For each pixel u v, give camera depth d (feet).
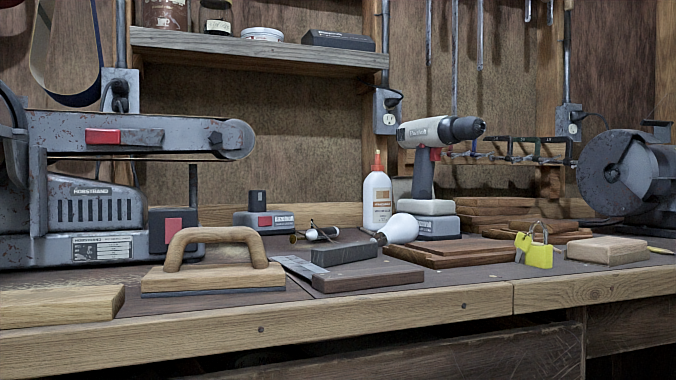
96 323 1.269
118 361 1.267
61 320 1.254
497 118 4.611
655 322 2.204
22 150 1.790
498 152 4.034
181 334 1.324
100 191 2.039
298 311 1.448
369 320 1.537
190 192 2.388
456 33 3.840
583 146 5.032
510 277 1.860
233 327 1.377
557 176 4.363
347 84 4.028
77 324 1.260
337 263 2.101
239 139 2.309
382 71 3.756
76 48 3.283
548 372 1.893
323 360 1.557
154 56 3.256
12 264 1.894
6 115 1.858
